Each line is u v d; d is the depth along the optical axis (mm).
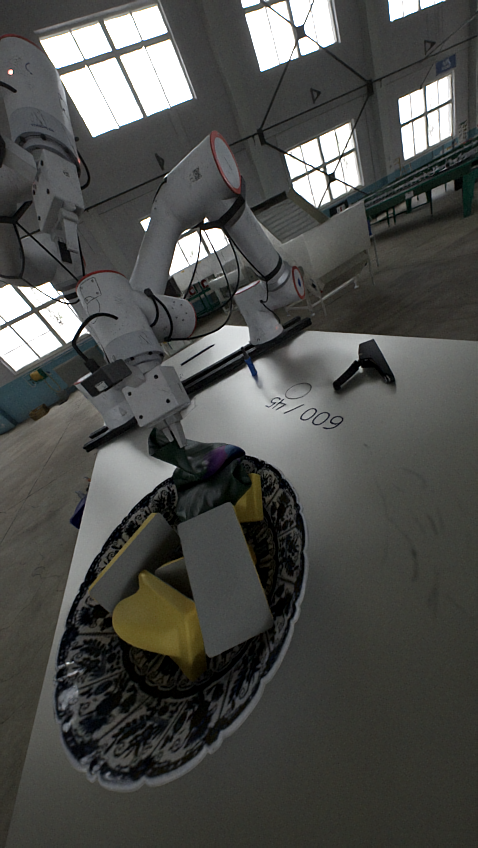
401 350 618
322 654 253
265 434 588
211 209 607
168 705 246
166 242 596
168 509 464
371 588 278
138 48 6939
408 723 201
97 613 345
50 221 368
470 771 175
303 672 249
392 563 288
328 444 477
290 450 509
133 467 742
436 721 196
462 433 376
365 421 482
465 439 367
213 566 271
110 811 232
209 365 1236
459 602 241
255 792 206
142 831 215
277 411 644
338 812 184
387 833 171
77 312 852
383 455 405
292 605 238
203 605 255
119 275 378
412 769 185
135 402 379
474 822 161
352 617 266
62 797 253
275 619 253
